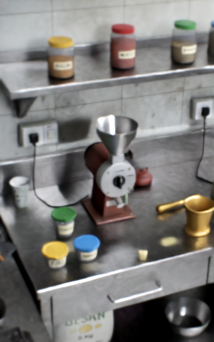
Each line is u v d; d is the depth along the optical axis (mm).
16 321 2126
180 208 2761
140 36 2725
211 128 3095
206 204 2608
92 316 2658
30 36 2520
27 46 2534
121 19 2650
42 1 2474
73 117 2775
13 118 2657
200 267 2577
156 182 2936
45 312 2340
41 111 2696
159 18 2722
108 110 2832
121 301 2414
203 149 3103
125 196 2699
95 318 2666
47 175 2824
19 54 2522
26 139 2676
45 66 2508
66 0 2512
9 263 2383
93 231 2584
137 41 2714
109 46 2670
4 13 2434
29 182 2665
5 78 2383
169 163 3083
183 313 3013
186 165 3087
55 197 2784
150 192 2860
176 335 2896
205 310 2968
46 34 2544
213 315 3022
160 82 2877
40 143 2713
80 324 2652
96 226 2615
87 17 2583
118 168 2504
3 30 2463
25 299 2220
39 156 2772
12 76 2404
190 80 2941
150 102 2906
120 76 2458
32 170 2780
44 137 2708
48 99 2683
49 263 2353
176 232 2607
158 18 2720
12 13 2447
